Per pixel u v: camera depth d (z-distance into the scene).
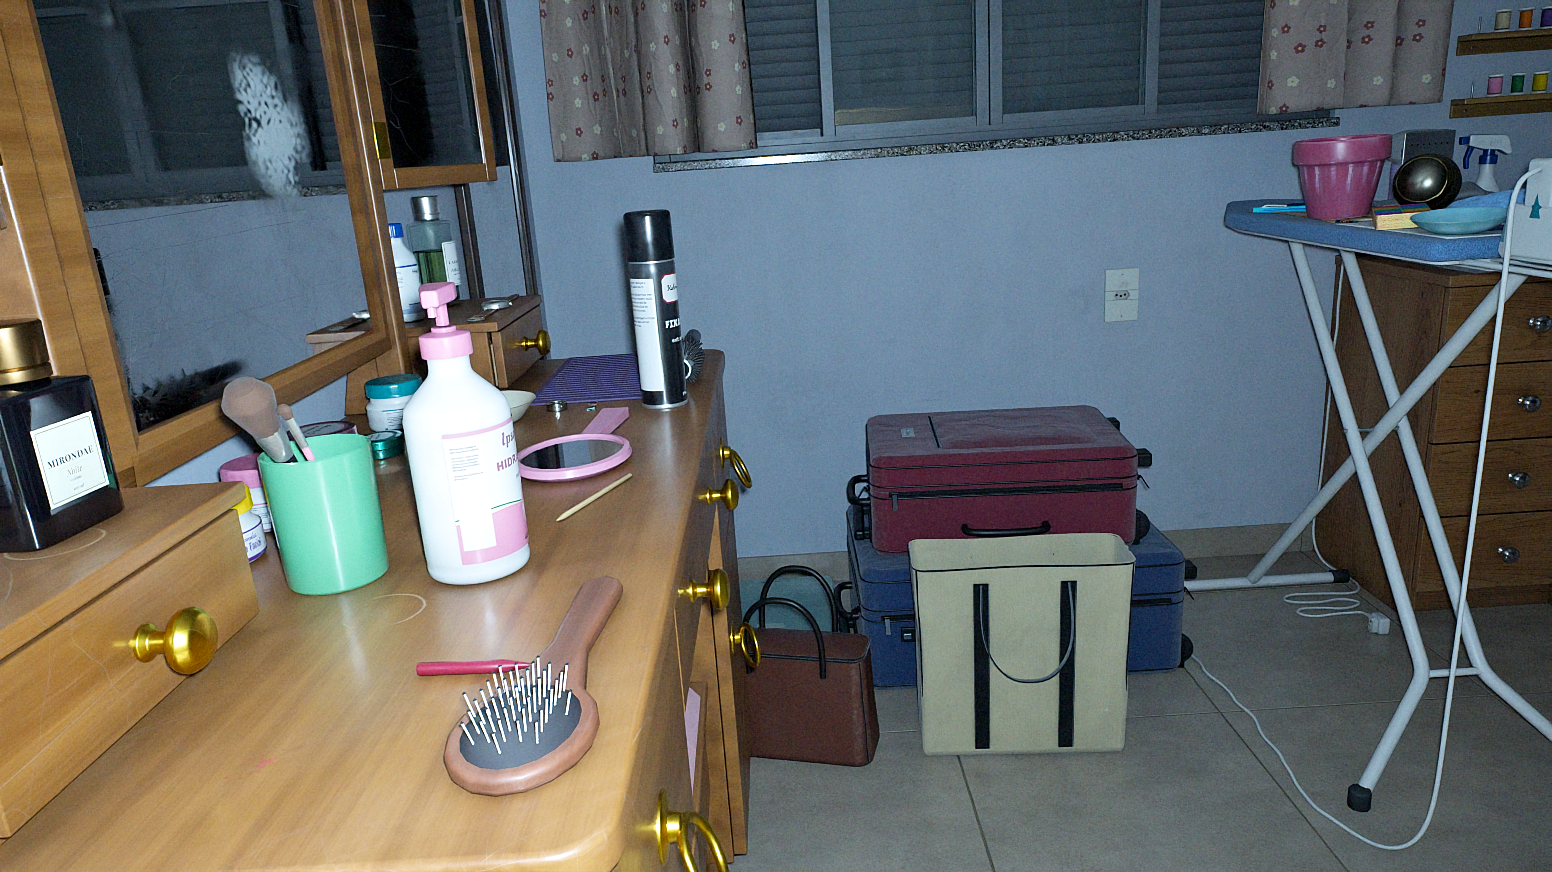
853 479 2.138
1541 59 2.192
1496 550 2.056
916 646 1.807
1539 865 1.414
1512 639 2.012
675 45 2.047
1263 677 1.937
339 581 0.684
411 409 0.660
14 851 0.437
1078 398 2.389
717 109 2.093
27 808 0.438
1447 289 1.921
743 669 1.514
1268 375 2.377
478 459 0.663
